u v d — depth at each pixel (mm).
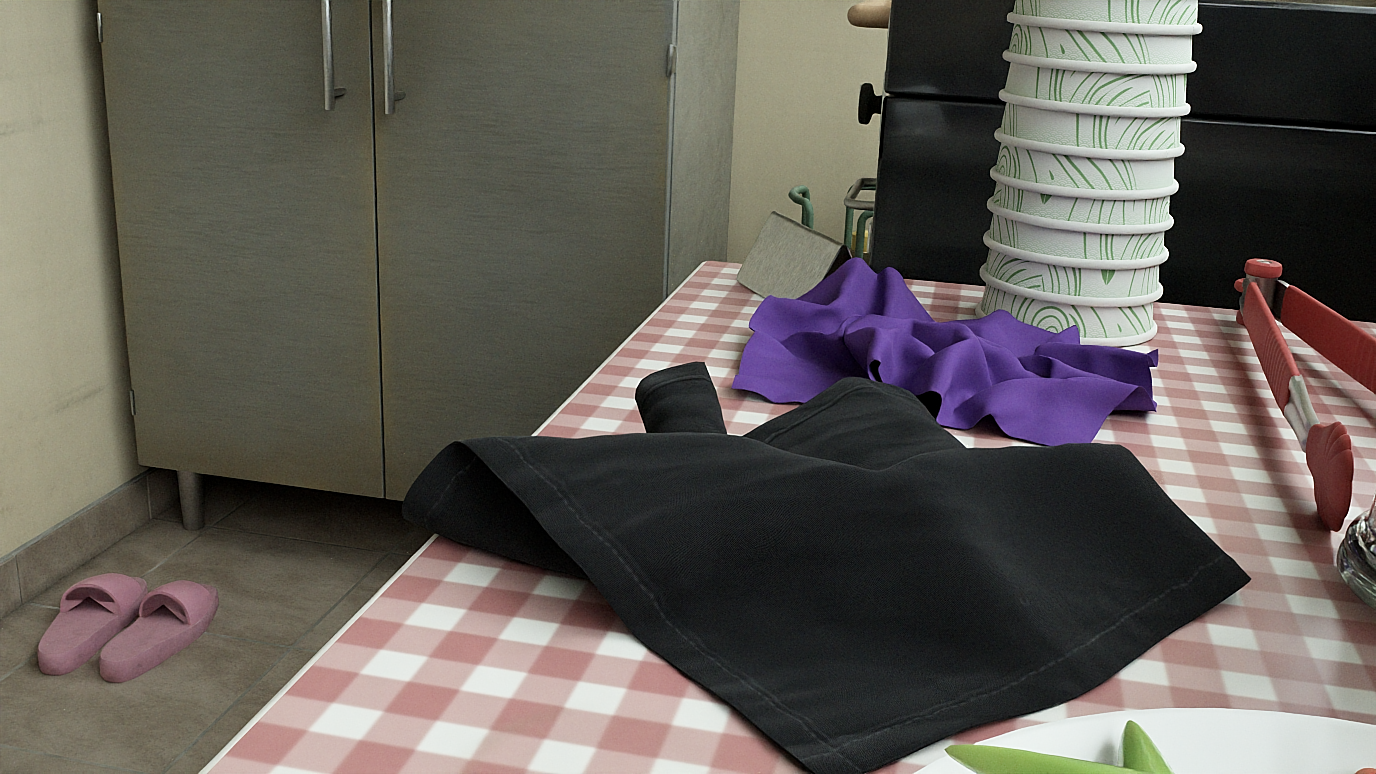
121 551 1995
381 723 278
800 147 2083
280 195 1816
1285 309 592
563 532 324
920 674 303
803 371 513
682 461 340
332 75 1706
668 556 316
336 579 1940
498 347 1810
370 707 284
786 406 481
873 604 318
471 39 1692
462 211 1763
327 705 284
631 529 321
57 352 1855
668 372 397
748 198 2125
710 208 1973
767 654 309
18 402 1787
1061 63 540
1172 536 351
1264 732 254
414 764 265
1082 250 559
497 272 1778
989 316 555
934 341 496
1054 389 469
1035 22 546
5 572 1782
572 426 452
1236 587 345
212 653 1728
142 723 1569
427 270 1800
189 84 1798
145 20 1784
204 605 1780
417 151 1753
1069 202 556
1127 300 565
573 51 1667
